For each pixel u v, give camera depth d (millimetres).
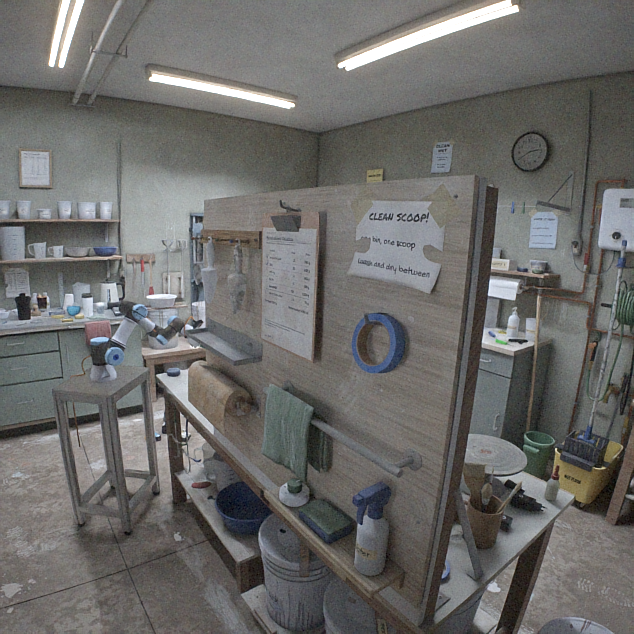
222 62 2578
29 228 3085
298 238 871
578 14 1640
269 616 1465
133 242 3631
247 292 1143
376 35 2129
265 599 1546
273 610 1427
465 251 588
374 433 785
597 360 2538
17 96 2806
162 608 1548
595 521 2139
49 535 1876
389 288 716
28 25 1857
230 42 2269
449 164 3290
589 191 2461
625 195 2074
